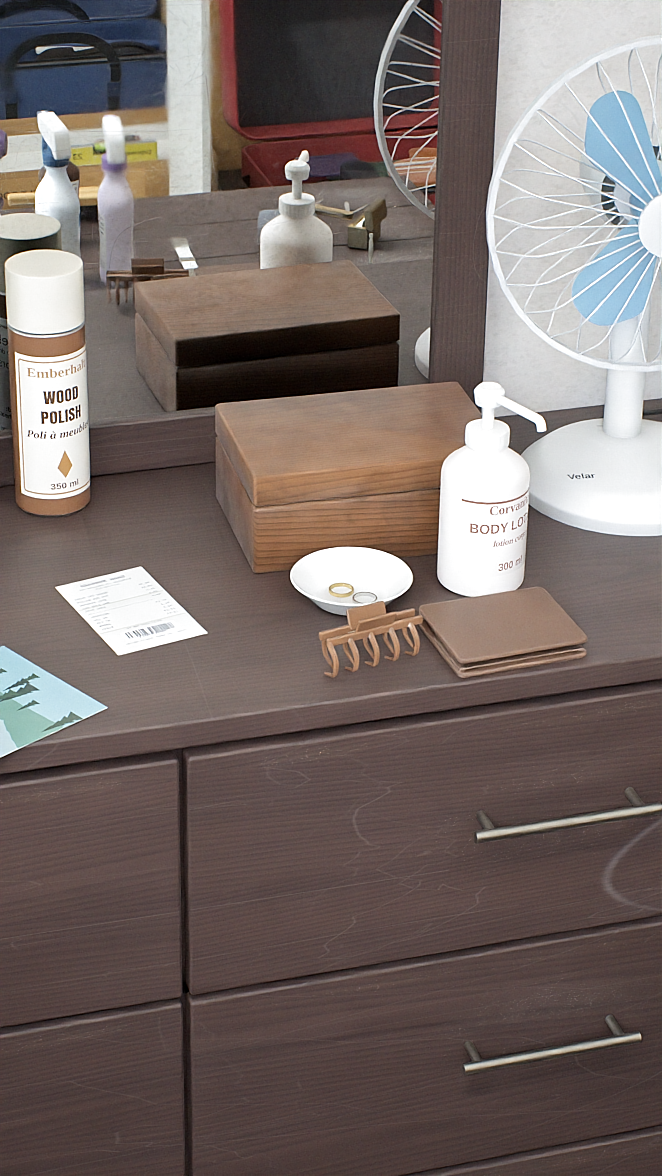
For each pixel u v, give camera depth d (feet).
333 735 6.399
